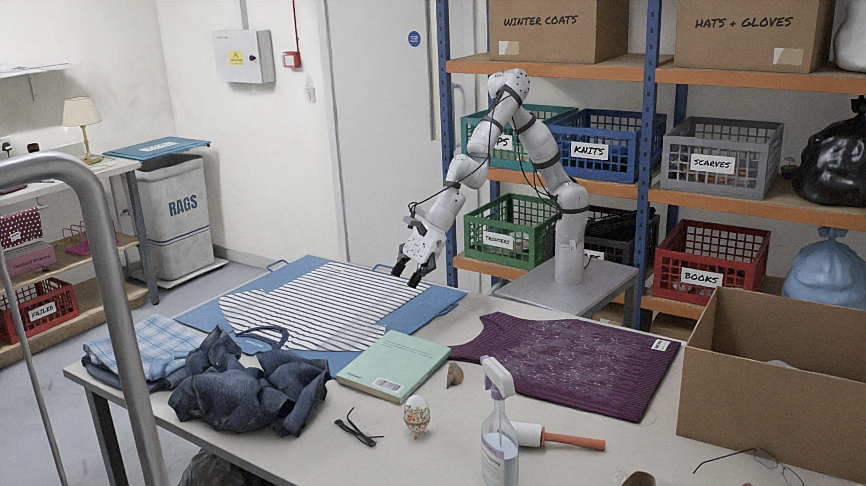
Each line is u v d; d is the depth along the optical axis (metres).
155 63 4.689
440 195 1.915
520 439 1.503
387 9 3.604
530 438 1.499
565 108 3.161
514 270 3.097
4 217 3.410
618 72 2.561
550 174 2.211
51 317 3.977
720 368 1.433
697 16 2.387
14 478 2.821
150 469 0.704
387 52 3.689
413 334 2.030
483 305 2.187
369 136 3.937
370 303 2.202
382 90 3.786
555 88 3.224
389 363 1.822
